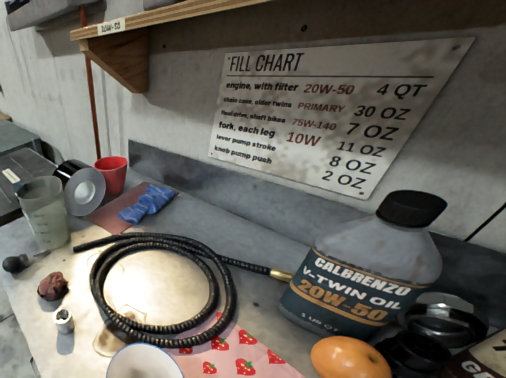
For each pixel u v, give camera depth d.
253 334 0.405
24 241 0.716
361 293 0.310
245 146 0.538
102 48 0.587
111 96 0.854
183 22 0.541
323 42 0.377
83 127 1.111
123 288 0.524
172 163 0.739
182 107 0.634
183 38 0.556
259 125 0.497
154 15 0.376
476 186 0.317
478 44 0.277
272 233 0.559
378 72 0.342
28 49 1.244
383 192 0.391
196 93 0.586
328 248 0.315
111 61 0.612
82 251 0.636
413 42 0.309
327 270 0.325
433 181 0.345
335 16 0.356
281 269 0.485
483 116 0.293
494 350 0.268
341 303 0.333
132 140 0.853
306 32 0.388
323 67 0.385
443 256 0.363
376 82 0.347
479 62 0.281
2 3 1.271
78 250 0.633
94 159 1.152
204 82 0.558
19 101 1.709
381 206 0.272
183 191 0.750
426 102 0.320
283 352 0.377
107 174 0.757
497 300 0.338
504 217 0.310
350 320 0.336
